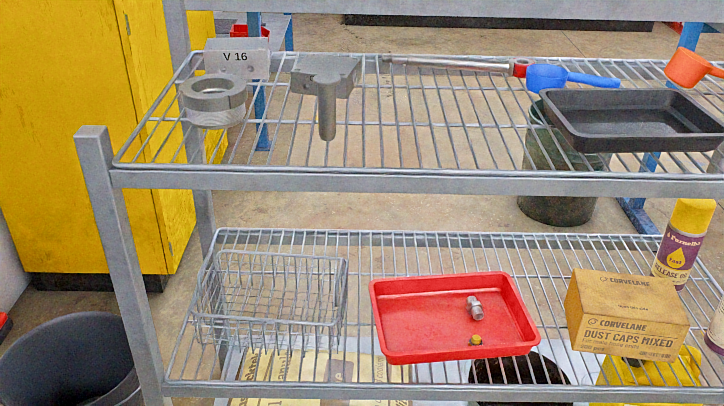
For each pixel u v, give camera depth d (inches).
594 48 151.38
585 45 153.23
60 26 53.50
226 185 29.68
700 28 71.89
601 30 163.77
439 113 116.06
